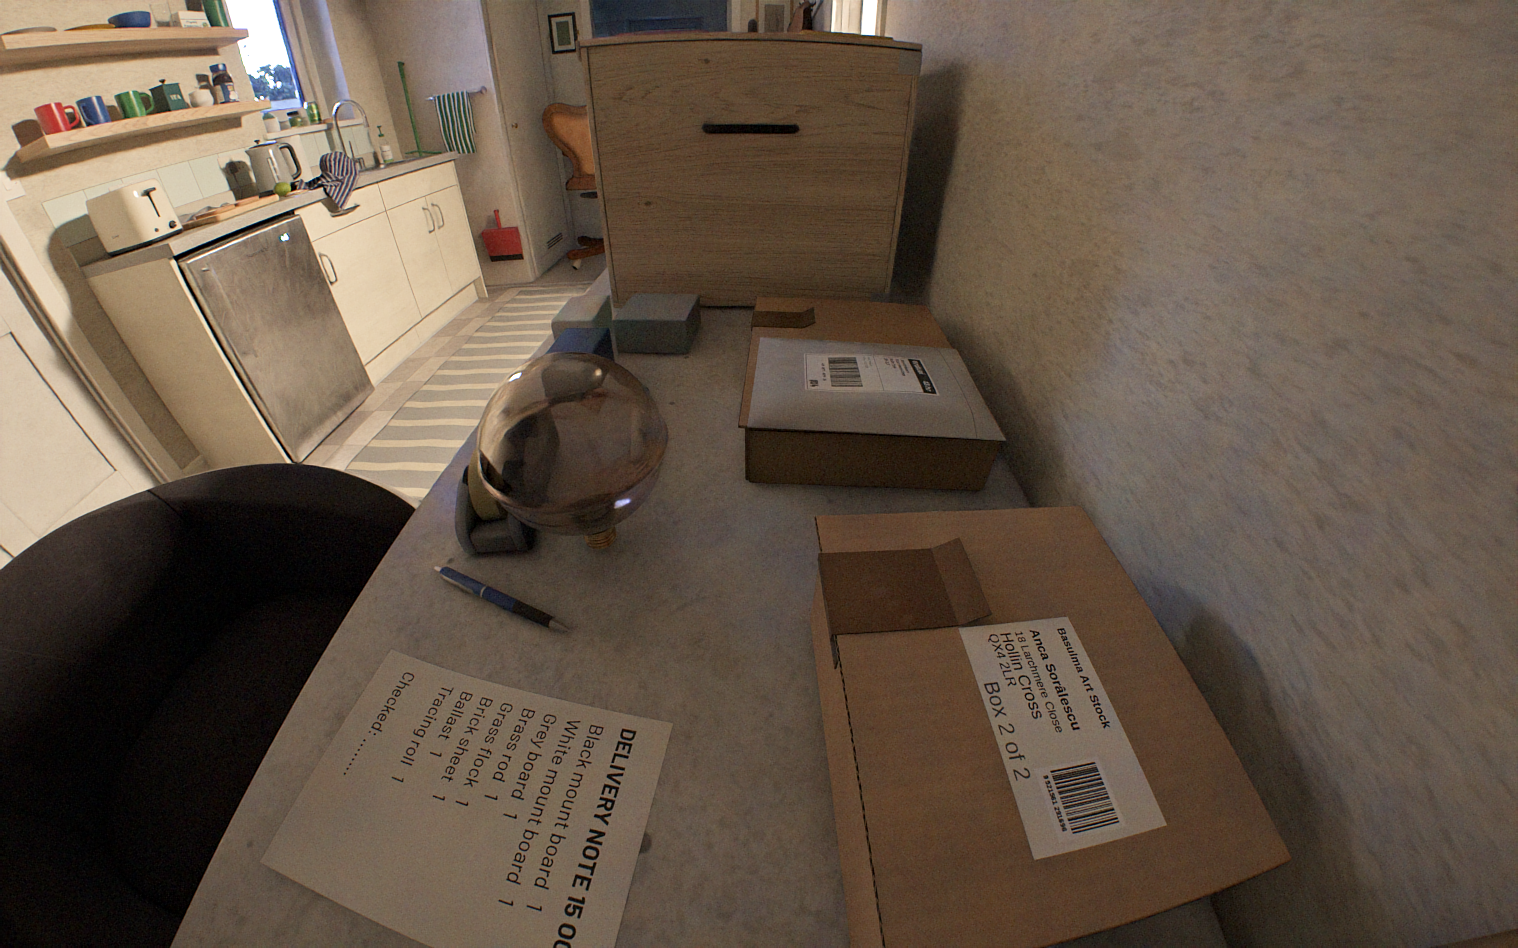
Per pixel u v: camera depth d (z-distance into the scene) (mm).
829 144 608
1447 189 109
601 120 579
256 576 714
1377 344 148
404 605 332
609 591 353
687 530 403
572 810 236
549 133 2700
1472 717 103
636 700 290
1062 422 412
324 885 186
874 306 626
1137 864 135
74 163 875
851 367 463
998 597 230
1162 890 127
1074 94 349
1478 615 106
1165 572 284
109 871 351
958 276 646
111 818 407
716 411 539
